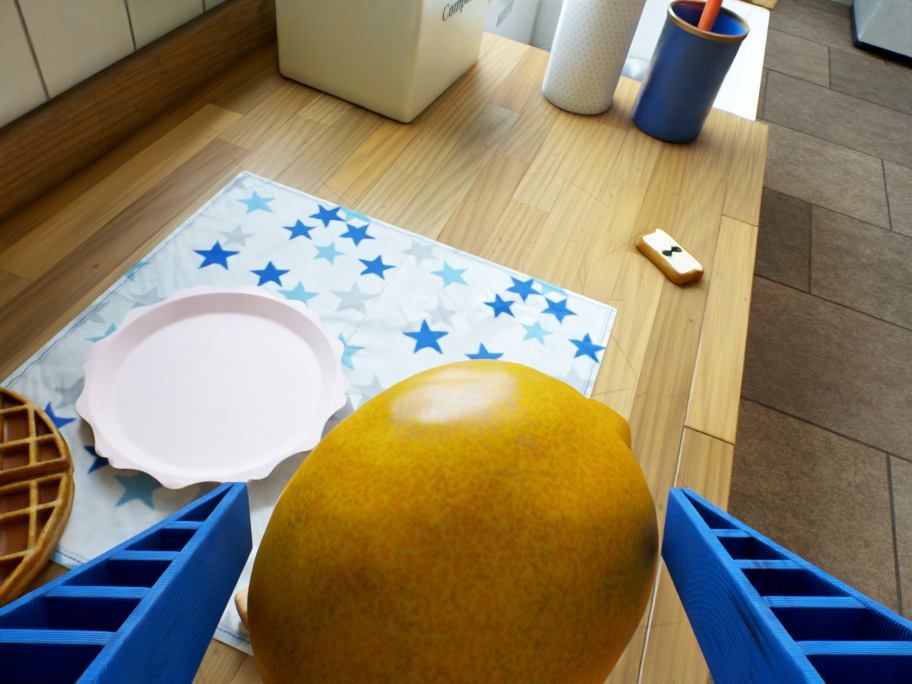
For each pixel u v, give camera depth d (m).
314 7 0.678
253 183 0.622
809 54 3.462
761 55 1.121
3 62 0.503
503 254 0.613
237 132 0.672
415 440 0.120
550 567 0.111
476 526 0.111
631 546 0.121
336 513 0.116
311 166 0.654
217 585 0.114
